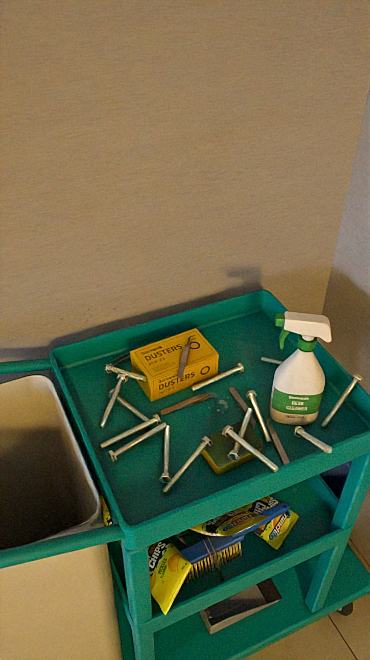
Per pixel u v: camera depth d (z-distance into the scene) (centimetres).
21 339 117.0
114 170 103.4
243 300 128.6
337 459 98.8
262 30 99.4
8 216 99.9
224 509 92.0
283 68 105.6
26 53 85.5
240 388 113.5
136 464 99.3
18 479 125.7
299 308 149.8
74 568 91.8
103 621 108.2
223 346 122.9
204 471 98.4
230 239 125.2
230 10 94.8
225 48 98.5
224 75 101.4
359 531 167.4
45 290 112.4
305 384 99.5
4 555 76.9
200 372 112.8
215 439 99.7
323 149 121.3
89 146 98.6
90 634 109.1
